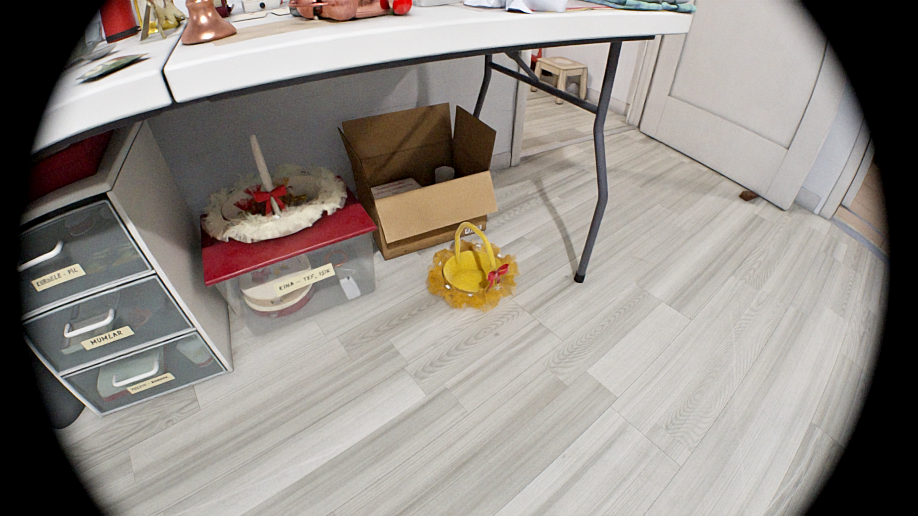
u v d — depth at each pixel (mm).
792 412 796
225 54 375
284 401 858
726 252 1241
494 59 1353
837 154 1269
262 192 810
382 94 1243
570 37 562
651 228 1344
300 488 713
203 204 1172
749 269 1175
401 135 1277
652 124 1904
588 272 1175
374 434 801
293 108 1136
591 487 711
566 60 2320
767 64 1308
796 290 1097
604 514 671
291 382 896
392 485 722
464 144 1291
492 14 510
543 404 850
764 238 1299
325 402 857
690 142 1740
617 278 1153
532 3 532
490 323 1028
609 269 1184
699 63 1572
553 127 2035
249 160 1164
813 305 1047
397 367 927
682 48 1615
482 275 1161
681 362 922
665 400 846
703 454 745
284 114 1133
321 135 1230
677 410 825
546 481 724
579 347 965
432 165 1392
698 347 954
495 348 967
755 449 741
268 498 695
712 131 1619
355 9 471
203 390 873
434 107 1282
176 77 363
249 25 524
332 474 736
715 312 1042
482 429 809
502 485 721
